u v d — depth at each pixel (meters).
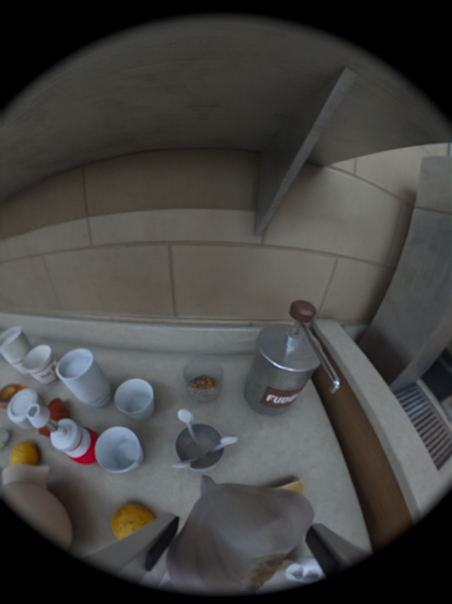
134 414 0.273
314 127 0.093
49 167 0.178
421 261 0.235
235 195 0.300
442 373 0.286
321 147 0.176
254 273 0.390
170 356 0.480
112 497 0.154
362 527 0.089
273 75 0.061
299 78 0.058
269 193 0.231
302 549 0.088
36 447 0.172
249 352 0.498
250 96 0.094
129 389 0.331
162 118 0.133
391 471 0.126
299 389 0.276
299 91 0.074
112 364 0.426
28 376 0.307
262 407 0.320
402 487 0.087
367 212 0.304
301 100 0.086
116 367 0.419
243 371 0.448
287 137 0.143
